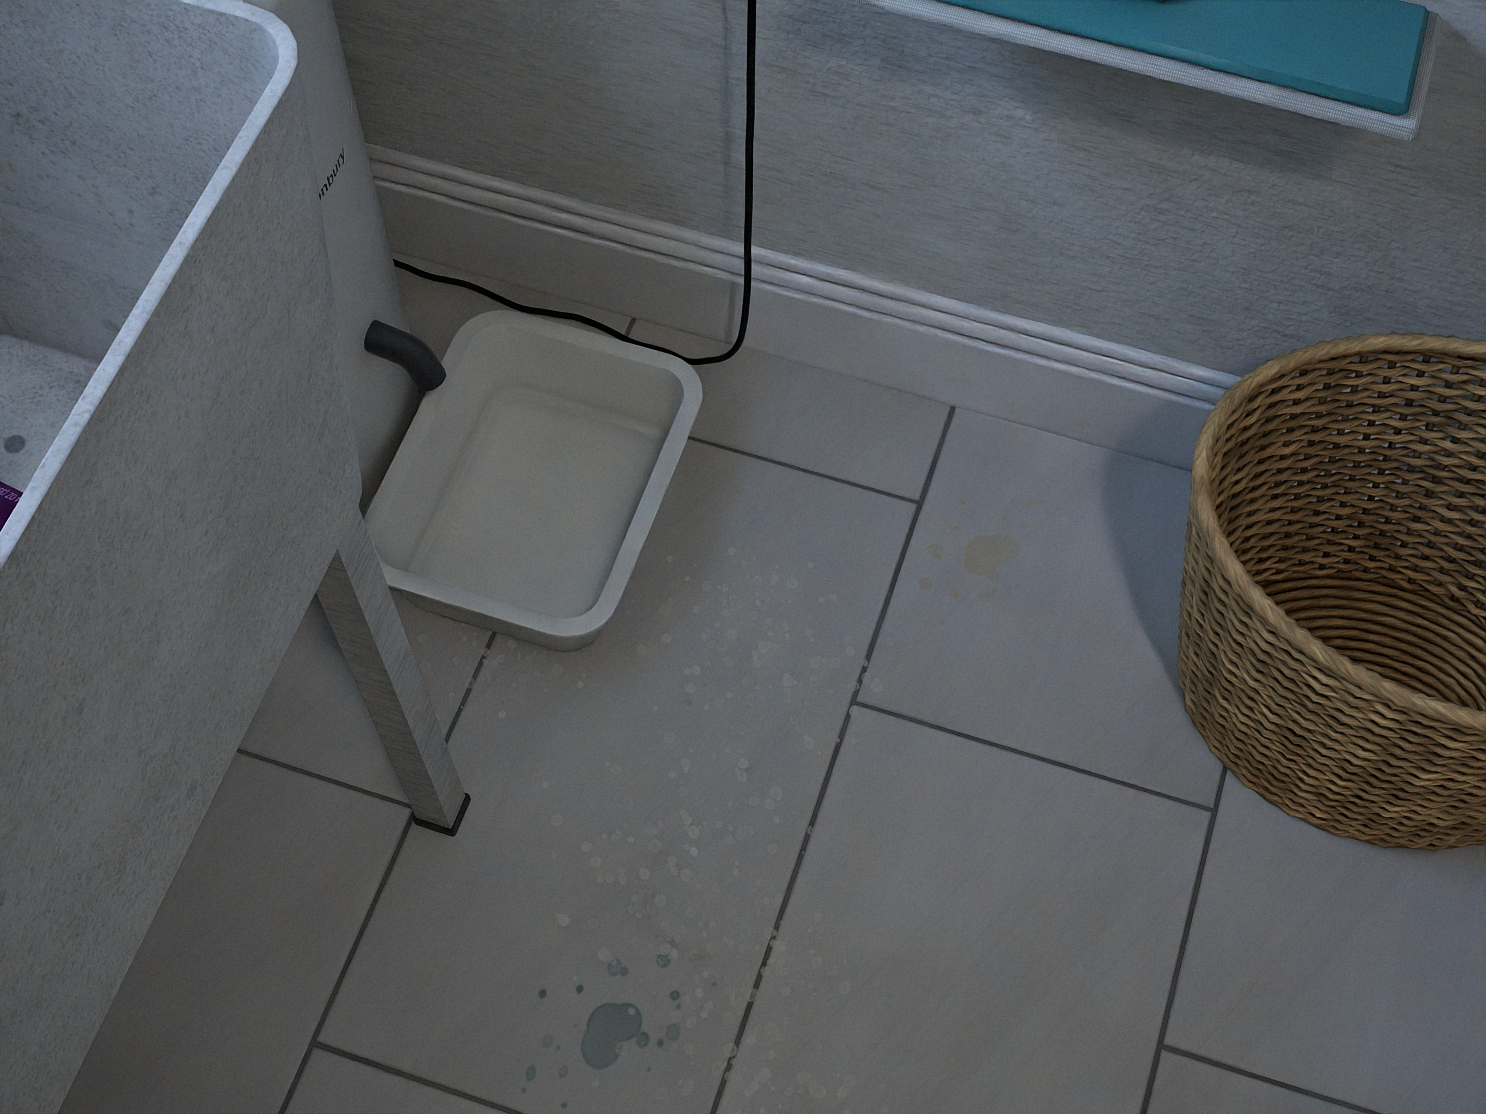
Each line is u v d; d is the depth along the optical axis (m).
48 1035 0.919
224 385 0.883
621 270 1.788
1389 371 1.498
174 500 0.869
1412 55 1.233
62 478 0.756
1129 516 1.743
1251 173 1.454
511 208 1.768
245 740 1.634
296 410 0.983
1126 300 1.620
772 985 1.535
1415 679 1.656
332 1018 1.520
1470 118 1.343
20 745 0.793
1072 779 1.620
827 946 1.551
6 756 0.783
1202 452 1.422
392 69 1.675
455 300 1.854
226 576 0.961
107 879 0.932
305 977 1.536
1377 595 1.695
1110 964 1.544
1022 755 1.631
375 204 1.542
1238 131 1.423
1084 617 1.694
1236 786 1.618
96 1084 1.494
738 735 1.638
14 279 1.102
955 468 1.766
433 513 1.727
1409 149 1.384
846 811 1.606
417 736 1.424
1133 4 1.253
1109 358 1.681
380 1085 1.495
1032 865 1.584
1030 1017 1.523
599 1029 1.517
